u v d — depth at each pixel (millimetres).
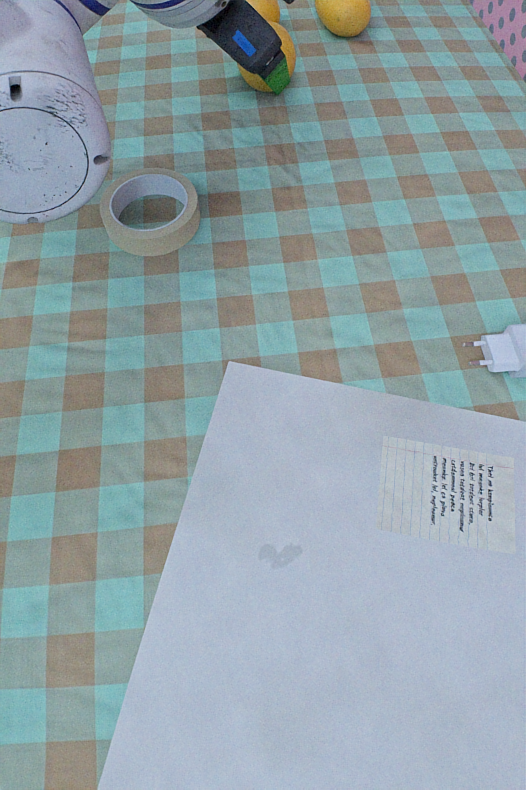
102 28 714
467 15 720
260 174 558
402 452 406
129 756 314
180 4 406
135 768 311
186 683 335
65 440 418
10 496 397
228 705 329
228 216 530
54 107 267
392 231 516
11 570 371
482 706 323
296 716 325
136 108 617
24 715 326
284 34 591
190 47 679
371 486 395
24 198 307
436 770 307
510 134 586
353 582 363
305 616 353
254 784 306
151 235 488
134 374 445
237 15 470
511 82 637
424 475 397
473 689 328
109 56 675
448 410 423
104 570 370
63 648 346
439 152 570
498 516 382
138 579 367
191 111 612
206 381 441
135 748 317
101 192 550
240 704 329
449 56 664
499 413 422
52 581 367
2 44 262
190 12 420
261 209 534
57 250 513
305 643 345
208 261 503
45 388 440
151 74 651
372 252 504
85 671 339
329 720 323
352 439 413
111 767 311
